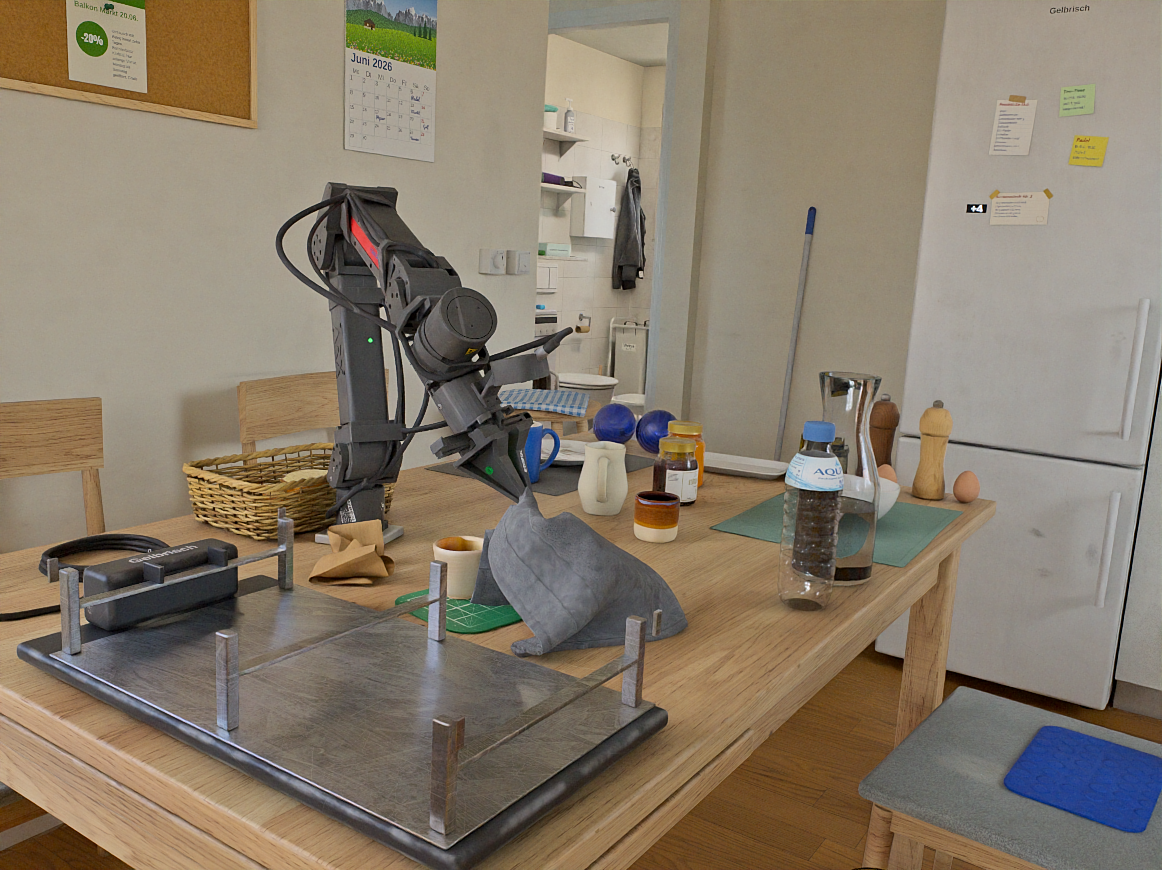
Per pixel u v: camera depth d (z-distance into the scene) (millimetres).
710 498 1601
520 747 708
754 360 3707
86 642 856
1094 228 2430
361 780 654
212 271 2022
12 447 1577
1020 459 2587
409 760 683
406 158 2420
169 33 1860
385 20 2302
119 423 1900
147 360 1930
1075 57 2410
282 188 2136
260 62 2046
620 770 735
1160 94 2321
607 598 959
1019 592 2627
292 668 820
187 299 1983
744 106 3612
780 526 1441
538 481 1648
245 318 2104
